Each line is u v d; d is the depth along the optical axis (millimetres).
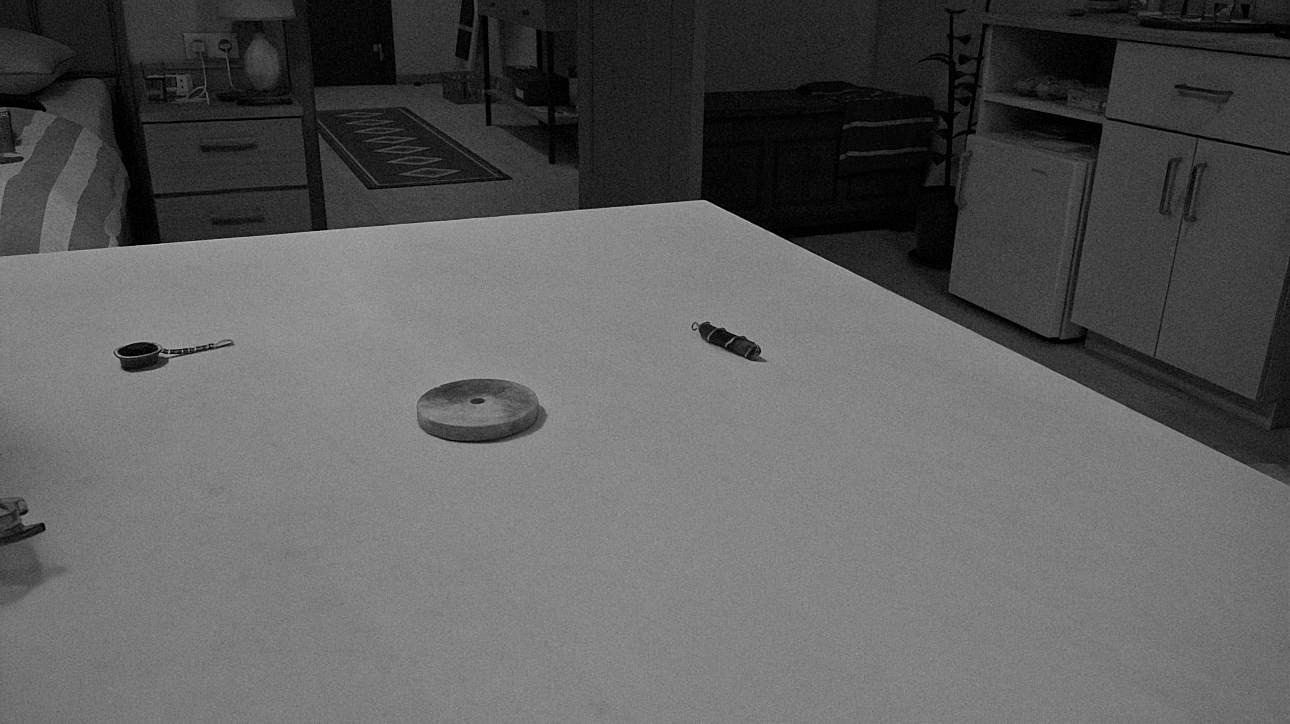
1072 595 345
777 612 334
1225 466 434
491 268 678
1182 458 440
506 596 340
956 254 3295
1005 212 3069
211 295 619
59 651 311
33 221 1487
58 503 391
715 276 669
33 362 518
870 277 3603
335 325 574
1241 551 372
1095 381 2768
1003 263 3103
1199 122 2490
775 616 332
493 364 525
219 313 590
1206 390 2648
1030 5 3570
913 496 406
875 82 4434
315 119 3727
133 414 464
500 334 565
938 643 321
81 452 430
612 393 494
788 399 490
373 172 5054
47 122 2130
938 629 327
